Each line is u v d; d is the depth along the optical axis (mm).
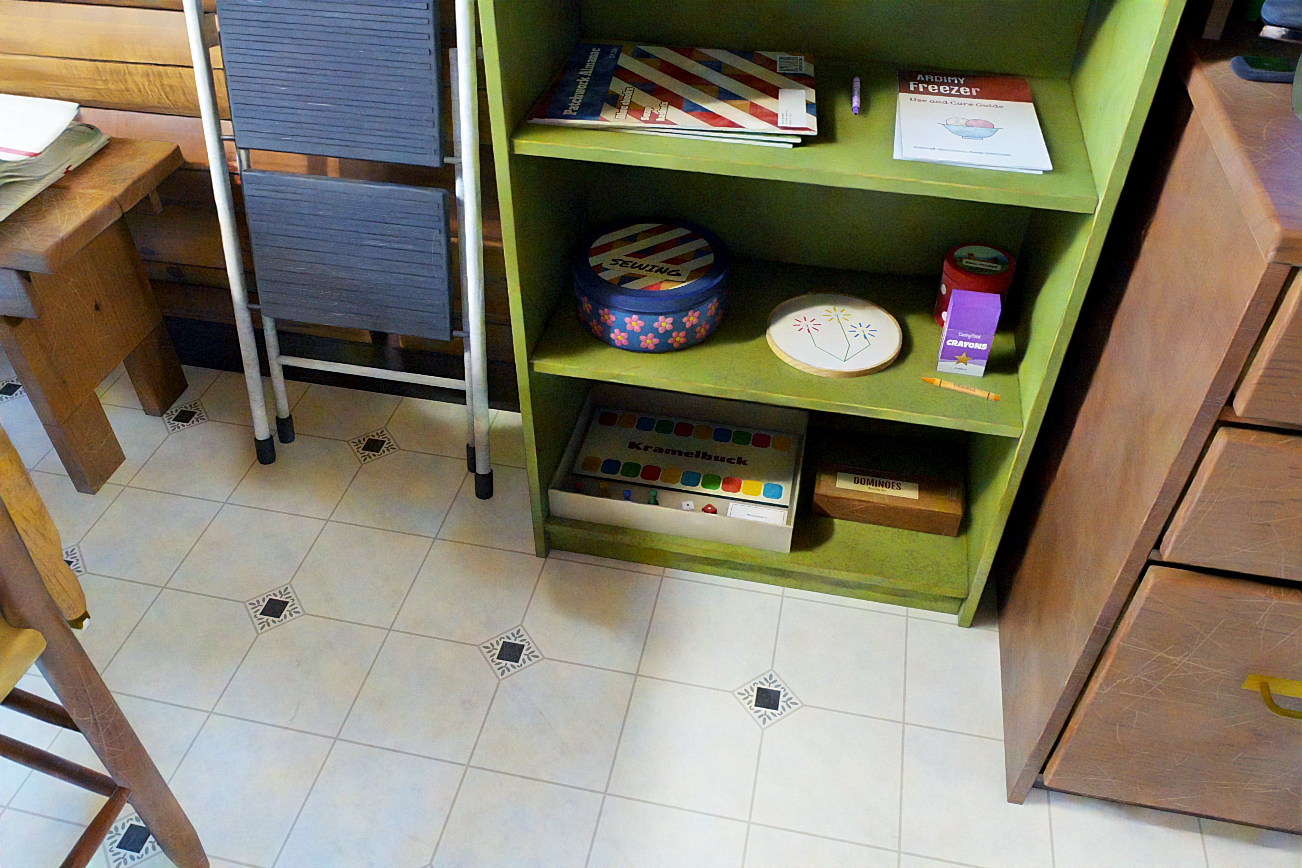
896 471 1466
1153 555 867
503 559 1433
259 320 1667
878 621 1352
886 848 1119
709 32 1183
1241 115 759
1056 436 1180
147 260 1630
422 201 1303
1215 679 927
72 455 1469
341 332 1645
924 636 1334
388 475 1559
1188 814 1144
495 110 991
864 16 1134
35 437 1623
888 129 1031
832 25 1148
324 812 1149
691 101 1051
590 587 1395
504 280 1506
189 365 1758
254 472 1564
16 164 1280
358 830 1133
